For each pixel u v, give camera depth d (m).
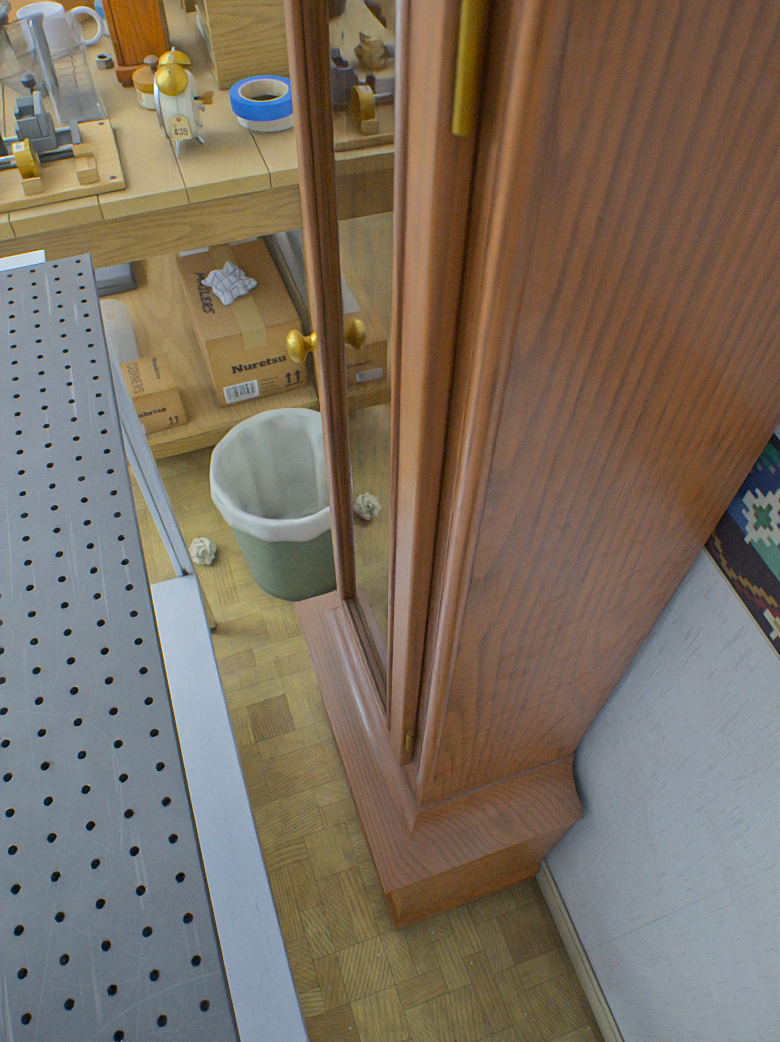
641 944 0.889
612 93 0.229
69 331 0.766
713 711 0.607
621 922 0.935
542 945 1.192
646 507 0.460
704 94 0.240
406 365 0.365
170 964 0.438
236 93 1.191
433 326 0.322
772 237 0.306
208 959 0.440
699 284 0.314
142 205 1.115
